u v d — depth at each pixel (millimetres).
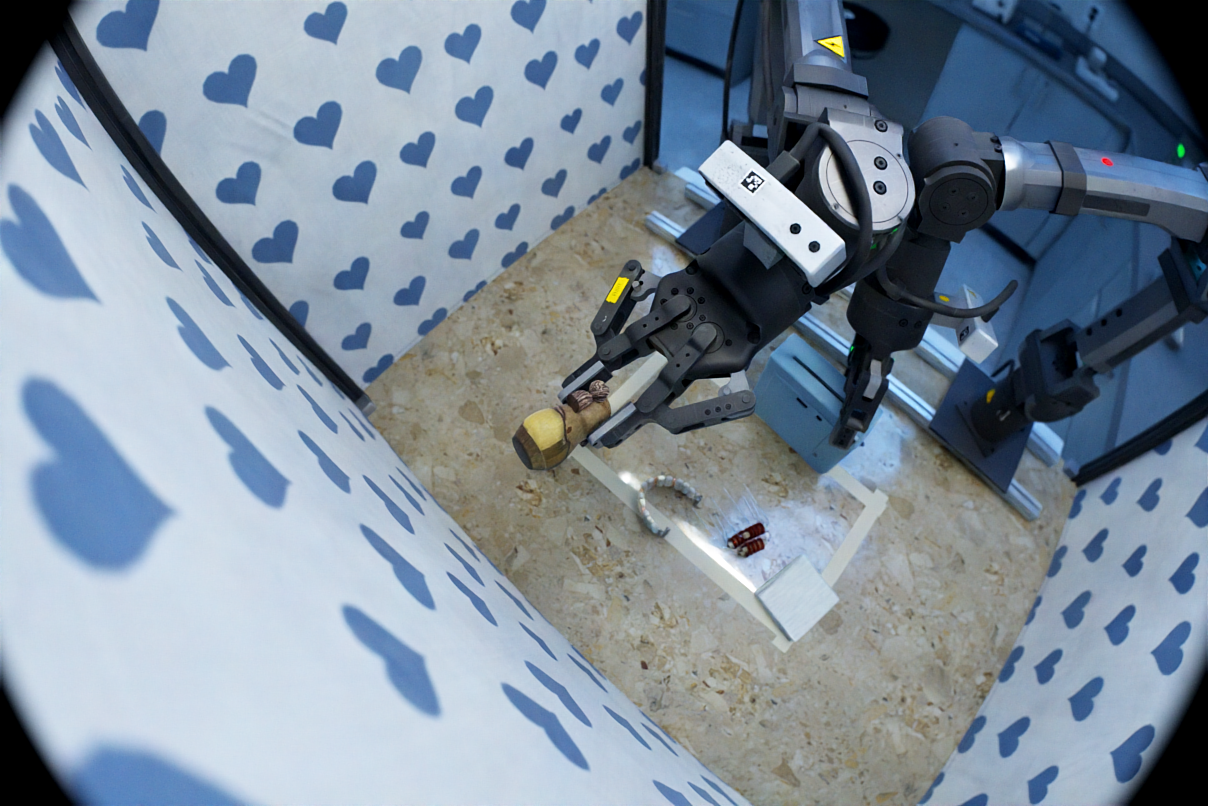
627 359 345
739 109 2273
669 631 499
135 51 203
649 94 669
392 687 108
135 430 84
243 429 157
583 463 582
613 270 701
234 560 89
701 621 501
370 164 437
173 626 57
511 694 183
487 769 108
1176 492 310
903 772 410
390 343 624
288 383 302
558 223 734
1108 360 347
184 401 122
